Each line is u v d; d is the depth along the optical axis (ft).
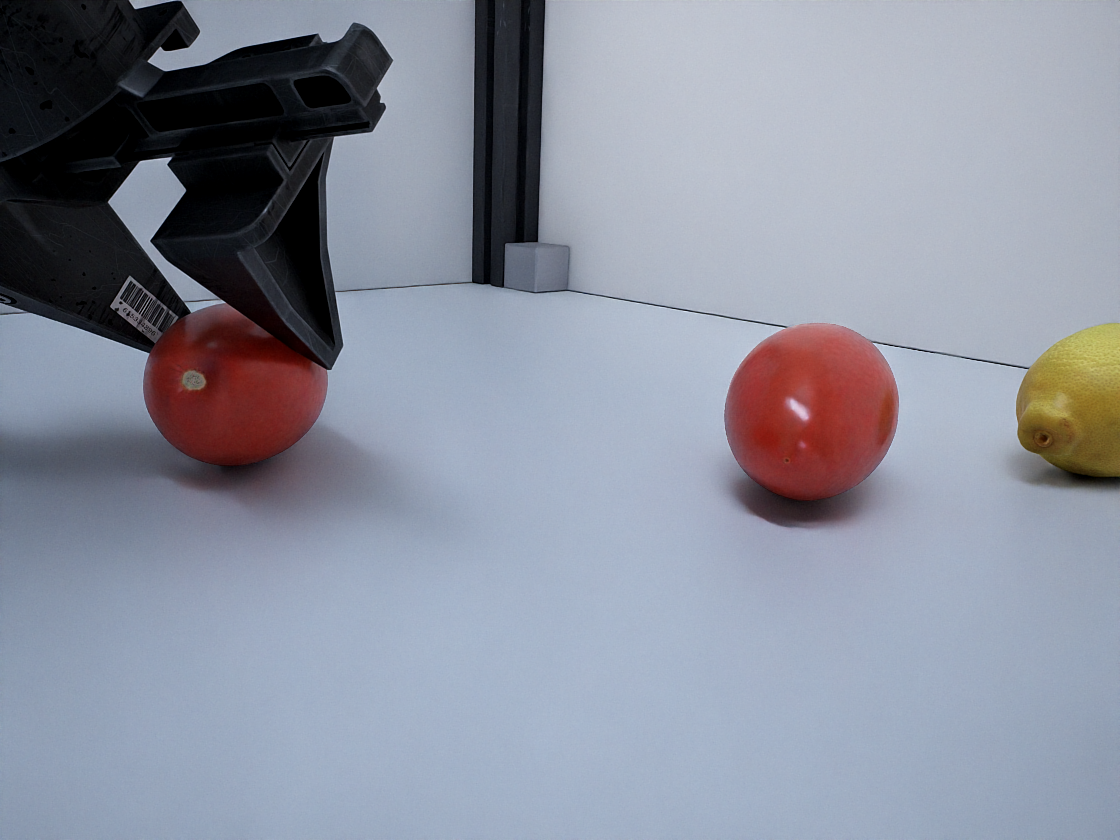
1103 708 0.538
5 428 1.010
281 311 0.764
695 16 1.950
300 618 0.611
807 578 0.700
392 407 1.156
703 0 1.928
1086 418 0.898
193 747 0.473
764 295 1.929
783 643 0.601
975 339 1.614
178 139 0.690
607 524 0.794
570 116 2.274
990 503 0.882
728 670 0.565
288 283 0.815
